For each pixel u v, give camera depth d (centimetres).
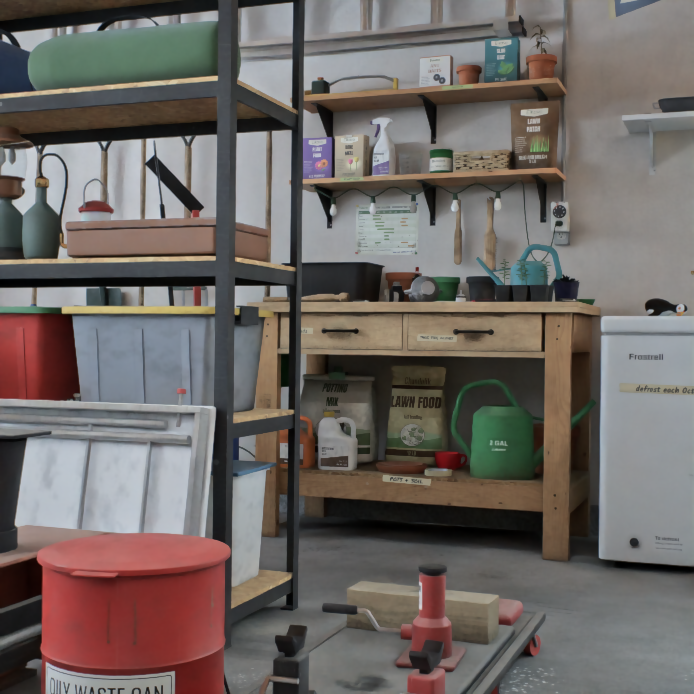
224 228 262.1
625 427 359.7
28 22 334.9
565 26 426.7
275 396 412.9
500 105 438.4
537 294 379.4
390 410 436.4
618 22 421.9
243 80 479.2
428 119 440.4
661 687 237.5
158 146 494.4
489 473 391.3
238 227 277.2
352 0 461.0
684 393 353.1
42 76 288.1
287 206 471.6
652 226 417.3
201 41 270.6
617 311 421.9
